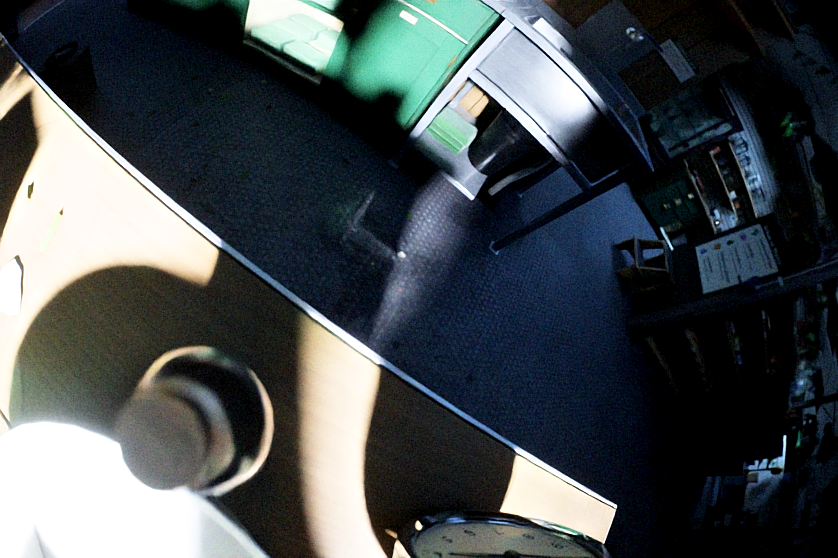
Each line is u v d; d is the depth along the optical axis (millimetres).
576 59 875
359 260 1160
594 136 828
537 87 787
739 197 2216
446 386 1228
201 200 904
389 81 977
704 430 2532
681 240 3187
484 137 1214
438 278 1315
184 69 894
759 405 2116
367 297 1145
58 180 81
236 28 859
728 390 1866
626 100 962
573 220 2027
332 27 1222
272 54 1013
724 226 2816
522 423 1385
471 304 1372
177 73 875
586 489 223
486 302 1418
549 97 797
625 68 845
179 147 874
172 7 700
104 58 627
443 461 164
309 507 126
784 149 1312
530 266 1636
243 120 1023
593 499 225
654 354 2143
